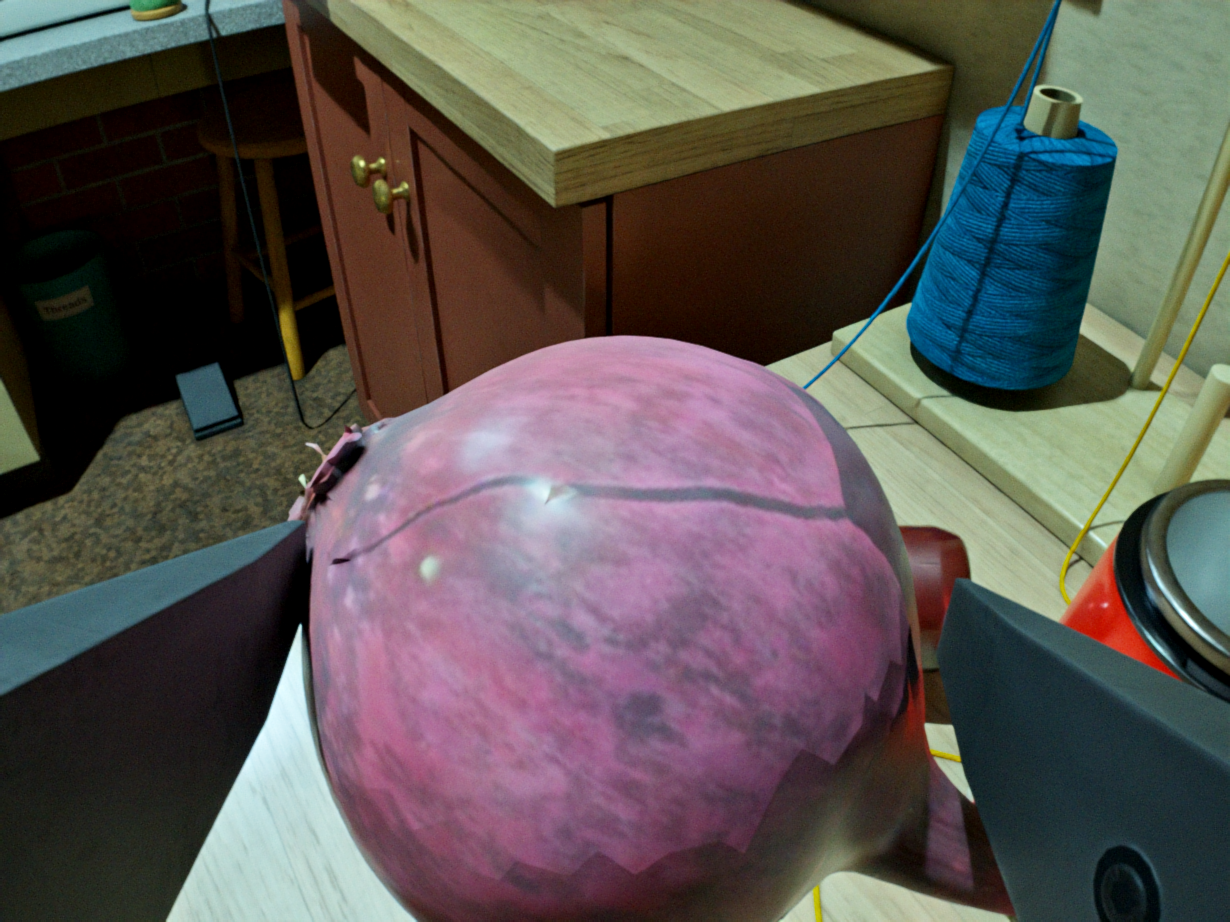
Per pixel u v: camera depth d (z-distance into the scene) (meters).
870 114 0.664
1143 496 0.476
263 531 0.095
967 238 0.491
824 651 0.080
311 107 1.154
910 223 0.763
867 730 0.085
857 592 0.084
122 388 1.756
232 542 0.090
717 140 0.605
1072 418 0.525
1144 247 0.598
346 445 0.101
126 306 1.957
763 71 0.651
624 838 0.075
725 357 0.099
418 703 0.077
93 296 1.653
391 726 0.079
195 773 0.078
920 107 0.687
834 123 0.650
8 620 0.064
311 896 0.336
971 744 0.093
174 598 0.073
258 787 0.370
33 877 0.056
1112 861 0.069
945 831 0.104
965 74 0.679
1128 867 0.067
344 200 1.183
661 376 0.091
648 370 0.092
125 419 1.686
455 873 0.079
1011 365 0.509
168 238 1.923
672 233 0.633
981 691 0.092
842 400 0.563
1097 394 0.542
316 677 0.090
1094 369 0.561
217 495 1.540
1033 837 0.081
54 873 0.059
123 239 1.870
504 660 0.076
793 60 0.671
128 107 1.722
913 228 0.769
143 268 1.930
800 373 0.582
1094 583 0.275
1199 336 0.583
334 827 0.358
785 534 0.082
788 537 0.082
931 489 0.506
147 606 0.071
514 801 0.075
